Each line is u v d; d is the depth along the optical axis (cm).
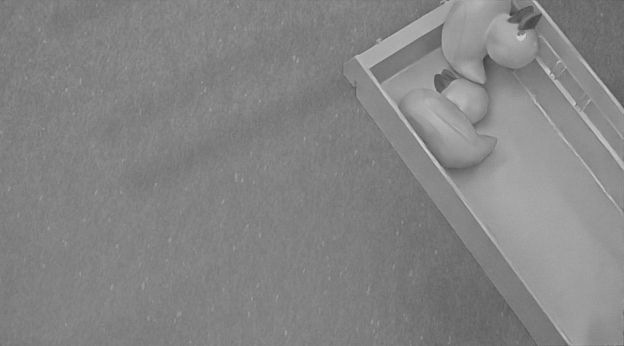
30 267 90.5
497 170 95.0
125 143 94.6
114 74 96.7
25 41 97.4
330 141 95.5
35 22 98.1
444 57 98.5
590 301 91.5
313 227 92.8
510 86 97.8
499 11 90.1
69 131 94.7
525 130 96.4
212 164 94.3
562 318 90.9
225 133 95.3
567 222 93.7
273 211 93.1
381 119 93.4
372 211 93.5
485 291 91.6
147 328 89.2
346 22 99.5
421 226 93.3
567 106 93.0
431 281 91.7
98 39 97.8
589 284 92.0
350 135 95.8
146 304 89.9
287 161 94.7
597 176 94.9
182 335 89.2
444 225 93.4
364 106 96.2
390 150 95.5
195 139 95.0
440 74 95.1
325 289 91.0
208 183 93.7
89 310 89.5
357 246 92.4
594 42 100.0
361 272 91.7
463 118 89.9
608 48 99.9
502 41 88.8
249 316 90.0
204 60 97.6
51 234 91.5
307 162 94.8
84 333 88.9
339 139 95.6
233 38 98.4
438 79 95.0
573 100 92.3
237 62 97.7
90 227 91.9
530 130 96.5
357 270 91.7
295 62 97.9
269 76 97.3
